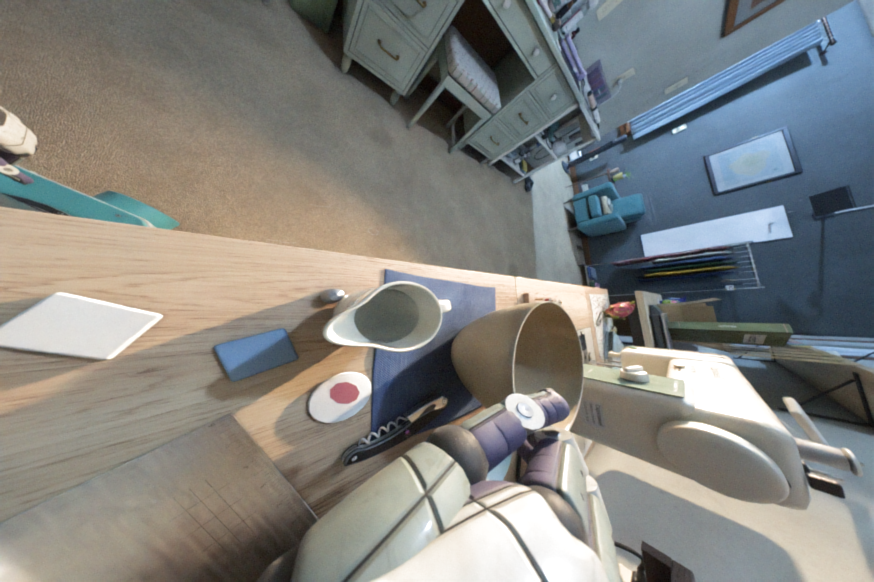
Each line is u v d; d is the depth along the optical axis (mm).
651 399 270
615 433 295
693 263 2425
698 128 2627
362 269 220
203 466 132
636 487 441
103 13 600
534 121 1379
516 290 421
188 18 717
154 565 116
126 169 586
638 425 277
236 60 788
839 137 1966
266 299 165
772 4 1104
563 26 1066
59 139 526
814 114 2062
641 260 2775
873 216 1841
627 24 1176
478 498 52
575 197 3017
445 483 52
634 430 280
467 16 1107
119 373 119
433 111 1500
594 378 328
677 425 236
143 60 636
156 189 616
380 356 217
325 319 190
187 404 133
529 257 2162
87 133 553
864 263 1861
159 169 625
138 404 121
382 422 209
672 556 320
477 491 55
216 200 696
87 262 117
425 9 845
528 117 1348
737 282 2363
